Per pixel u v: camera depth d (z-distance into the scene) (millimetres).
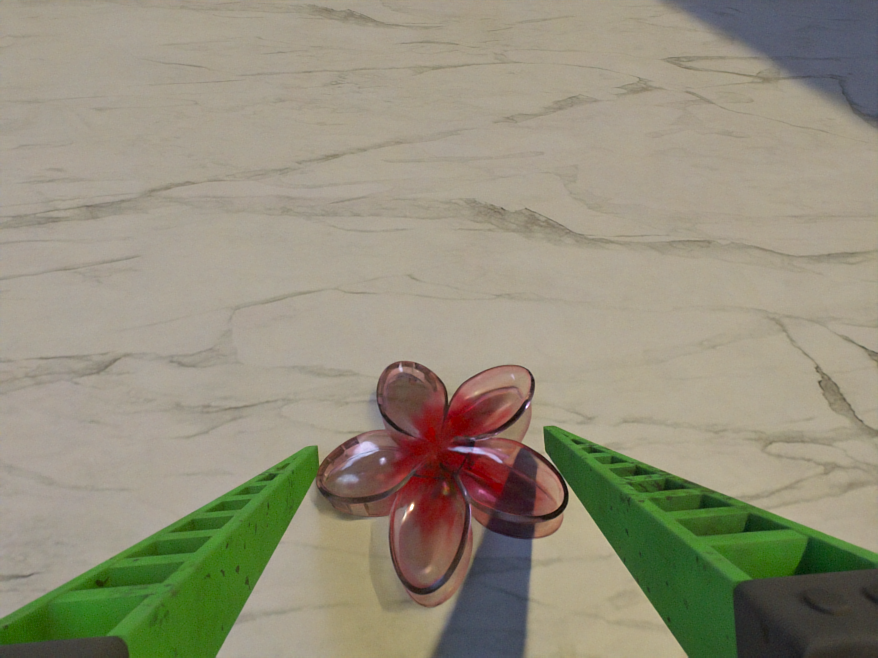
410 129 295
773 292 231
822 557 74
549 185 270
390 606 153
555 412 193
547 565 161
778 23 391
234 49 341
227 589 94
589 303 224
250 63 331
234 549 99
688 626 78
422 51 348
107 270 226
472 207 258
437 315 217
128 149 275
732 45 368
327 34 357
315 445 173
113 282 222
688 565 76
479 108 310
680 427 191
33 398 189
